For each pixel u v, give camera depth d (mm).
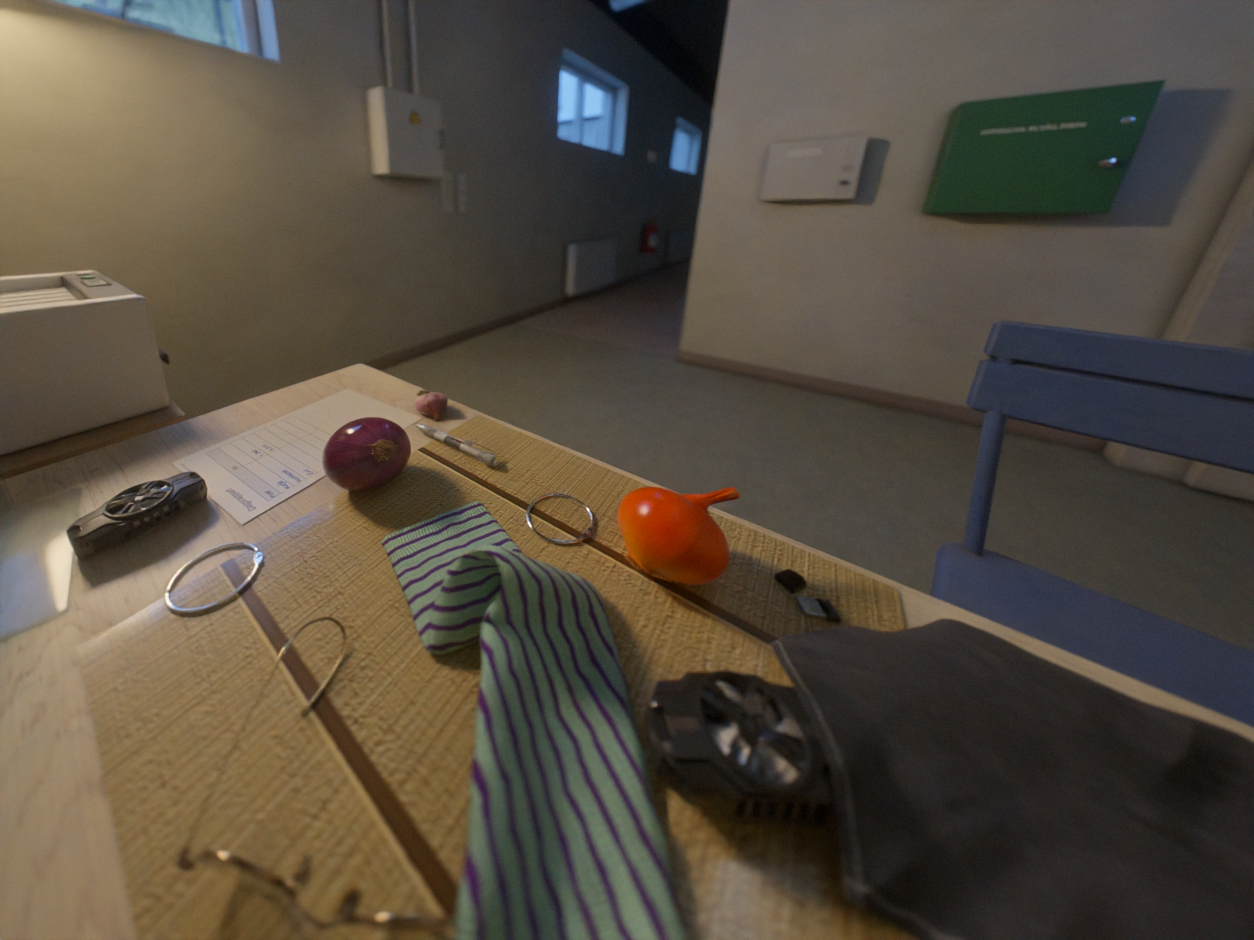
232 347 1508
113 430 499
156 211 1266
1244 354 424
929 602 263
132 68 1166
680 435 1461
